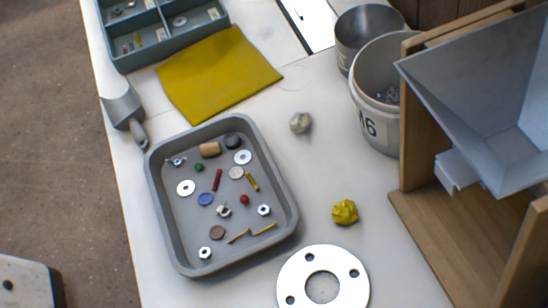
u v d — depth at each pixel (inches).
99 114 82.51
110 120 38.18
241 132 36.15
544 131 21.77
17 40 97.94
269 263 30.42
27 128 83.62
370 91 35.02
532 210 16.92
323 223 31.29
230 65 40.57
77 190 74.35
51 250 69.23
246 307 29.15
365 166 33.09
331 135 35.01
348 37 39.02
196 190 34.22
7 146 82.08
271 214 32.12
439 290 27.77
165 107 39.41
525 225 17.78
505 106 22.54
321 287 29.02
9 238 71.63
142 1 47.44
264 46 41.35
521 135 22.53
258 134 34.43
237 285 30.00
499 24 21.67
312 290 29.02
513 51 22.03
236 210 32.76
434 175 30.54
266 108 37.50
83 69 89.60
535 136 22.09
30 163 79.06
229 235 31.81
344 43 39.08
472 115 22.41
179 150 36.02
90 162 76.98
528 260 19.72
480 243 28.35
